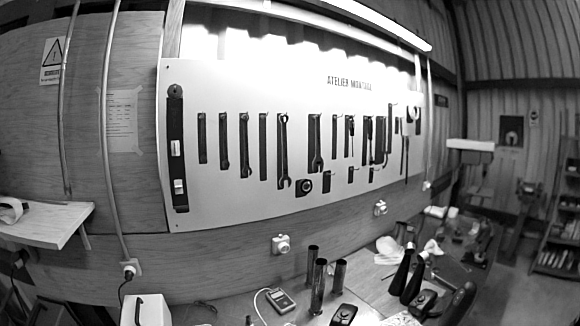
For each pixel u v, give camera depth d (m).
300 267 0.914
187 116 0.639
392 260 0.930
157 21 0.576
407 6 1.527
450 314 0.383
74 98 0.455
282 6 0.813
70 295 0.368
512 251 1.163
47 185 0.394
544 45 0.969
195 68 0.641
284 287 0.826
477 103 2.075
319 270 0.625
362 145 1.027
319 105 0.884
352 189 1.013
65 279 0.376
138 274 0.534
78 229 0.443
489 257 0.677
